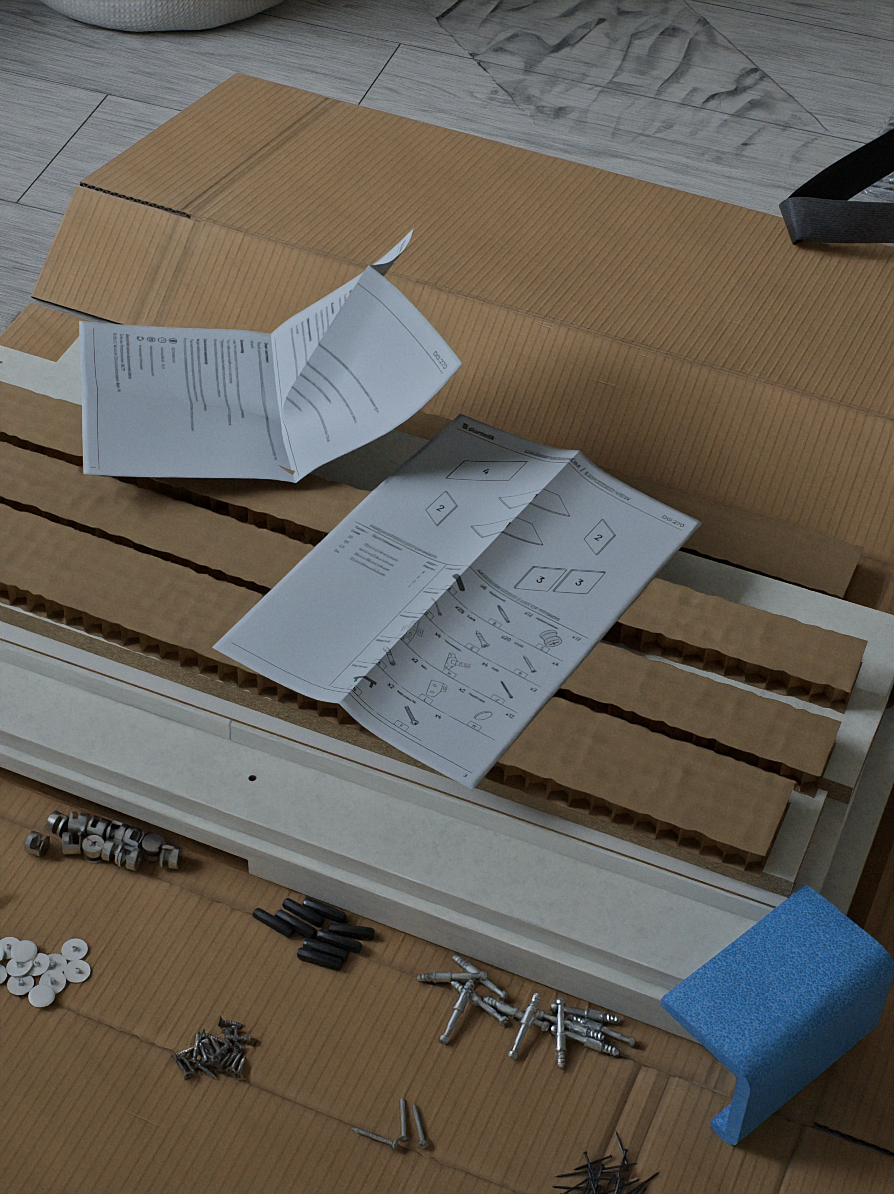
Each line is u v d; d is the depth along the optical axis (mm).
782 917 1261
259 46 2093
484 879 1318
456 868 1323
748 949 1245
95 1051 1290
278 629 1379
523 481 1480
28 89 2030
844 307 1773
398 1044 1298
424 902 1326
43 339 1761
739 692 1351
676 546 1444
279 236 1772
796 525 1622
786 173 1963
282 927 1349
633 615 1396
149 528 1441
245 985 1325
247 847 1356
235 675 1378
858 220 1834
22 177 1929
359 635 1374
